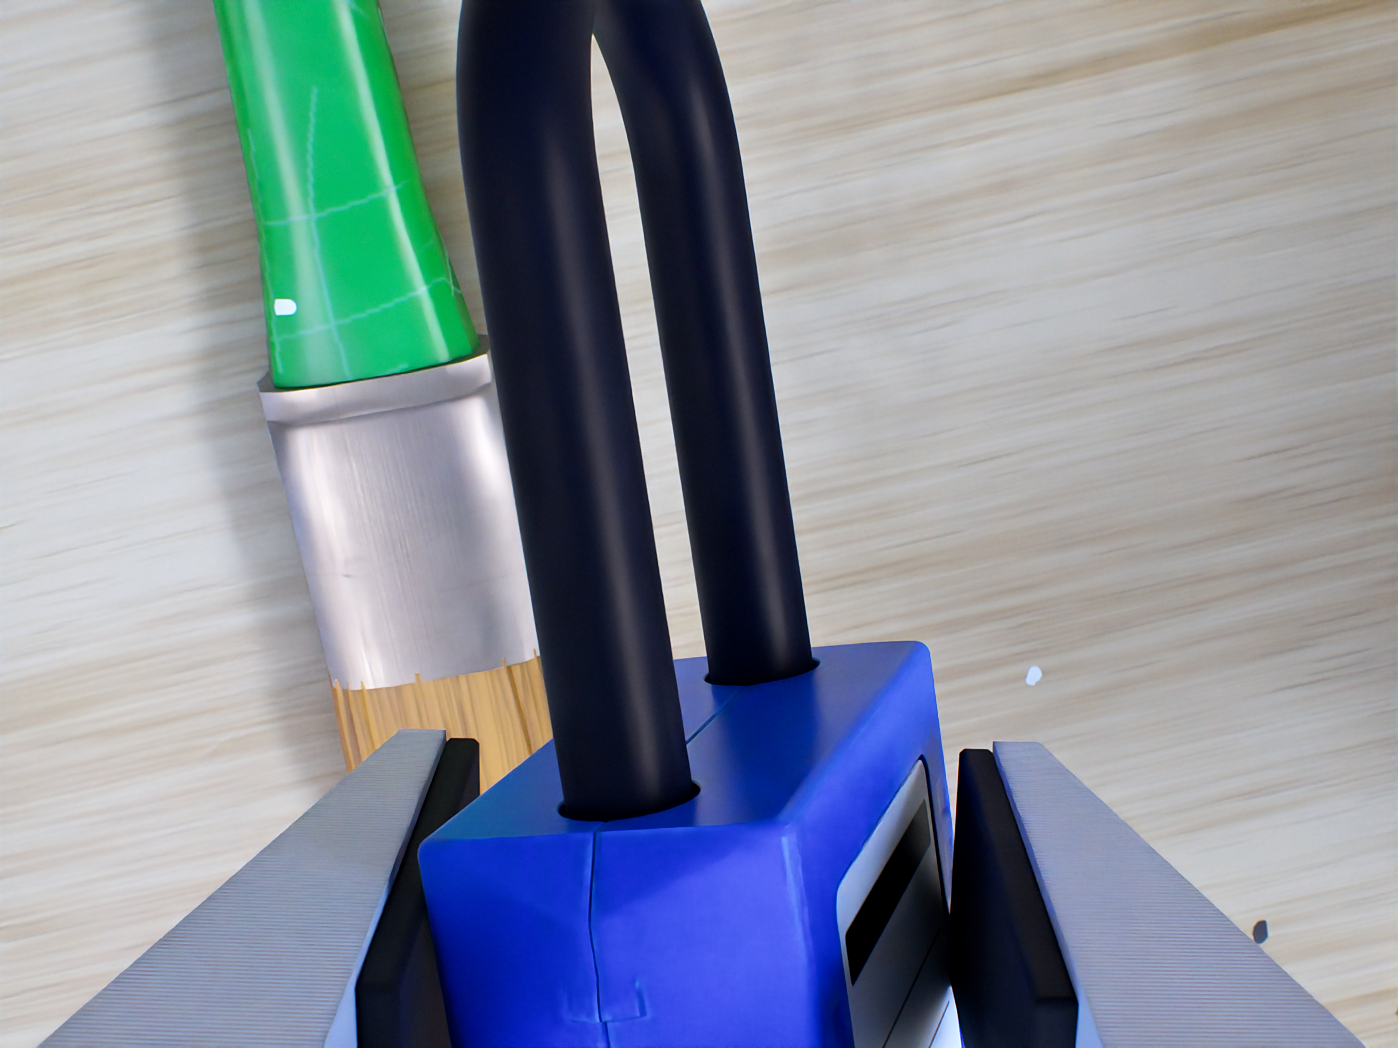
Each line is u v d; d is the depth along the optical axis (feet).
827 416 0.729
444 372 0.677
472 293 0.704
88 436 0.714
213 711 0.758
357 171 0.648
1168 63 0.688
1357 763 0.798
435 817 0.362
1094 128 0.695
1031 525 0.750
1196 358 0.730
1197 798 0.800
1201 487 0.749
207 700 0.756
